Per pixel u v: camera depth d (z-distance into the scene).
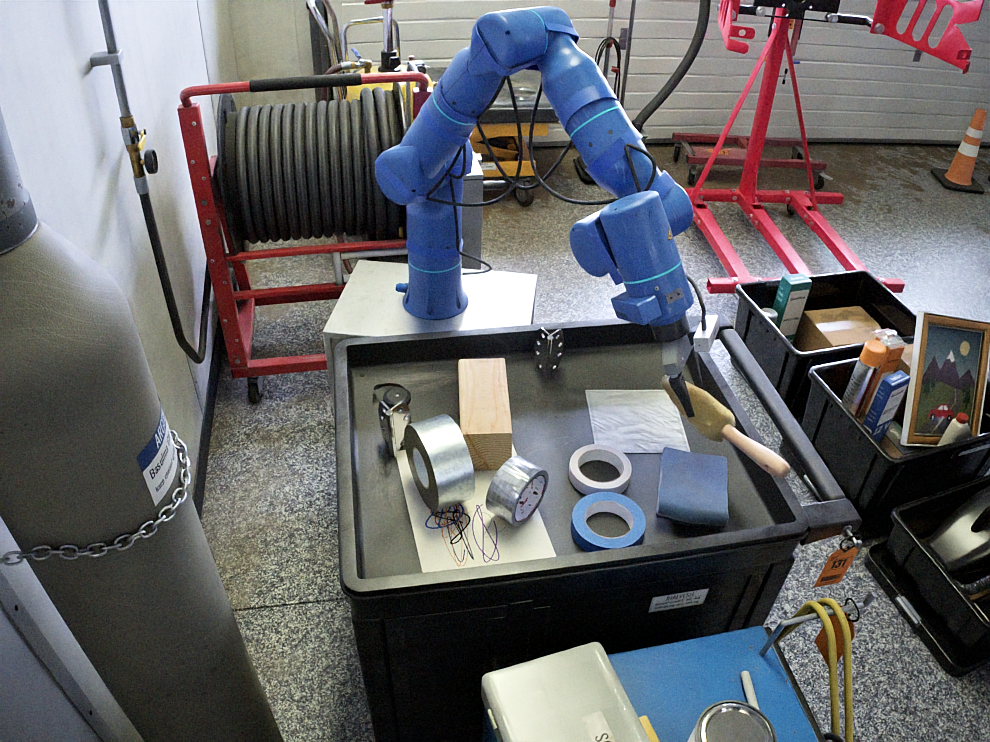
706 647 1.177
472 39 1.261
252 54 3.620
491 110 3.259
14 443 0.691
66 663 1.074
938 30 4.128
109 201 1.532
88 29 1.414
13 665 0.902
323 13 3.566
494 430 1.285
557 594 1.161
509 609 1.171
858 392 2.129
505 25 1.208
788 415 1.395
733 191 3.568
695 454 1.317
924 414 2.113
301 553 2.027
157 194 1.947
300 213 2.126
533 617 1.201
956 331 2.115
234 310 2.253
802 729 1.065
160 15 2.044
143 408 0.798
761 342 2.490
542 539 1.224
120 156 1.625
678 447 1.397
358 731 1.646
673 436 1.420
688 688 1.121
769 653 1.168
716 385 1.457
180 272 2.162
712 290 2.933
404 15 3.601
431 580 1.086
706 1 3.416
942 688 1.737
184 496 0.890
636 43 3.907
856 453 2.063
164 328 1.928
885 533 2.124
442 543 1.210
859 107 4.382
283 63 3.681
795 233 3.550
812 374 2.176
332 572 1.984
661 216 1.153
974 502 1.890
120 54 1.449
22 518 0.764
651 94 4.109
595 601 1.212
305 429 2.401
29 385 0.664
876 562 2.035
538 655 1.281
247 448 2.325
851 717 1.107
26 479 0.723
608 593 1.195
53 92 1.225
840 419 2.107
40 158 1.164
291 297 2.730
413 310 1.806
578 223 1.247
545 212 3.596
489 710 1.040
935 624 1.836
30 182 1.120
